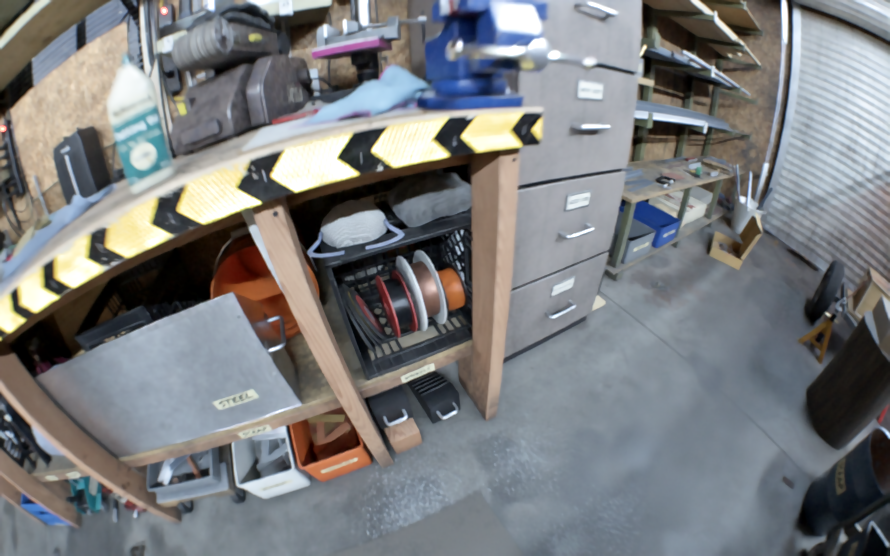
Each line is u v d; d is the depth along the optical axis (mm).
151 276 828
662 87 1576
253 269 1002
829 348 858
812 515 324
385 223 572
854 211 1011
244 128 472
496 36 263
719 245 1712
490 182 489
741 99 1658
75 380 288
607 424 861
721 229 1932
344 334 825
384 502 705
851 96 664
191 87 417
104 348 321
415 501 711
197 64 349
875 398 317
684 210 1564
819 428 564
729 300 1271
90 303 648
